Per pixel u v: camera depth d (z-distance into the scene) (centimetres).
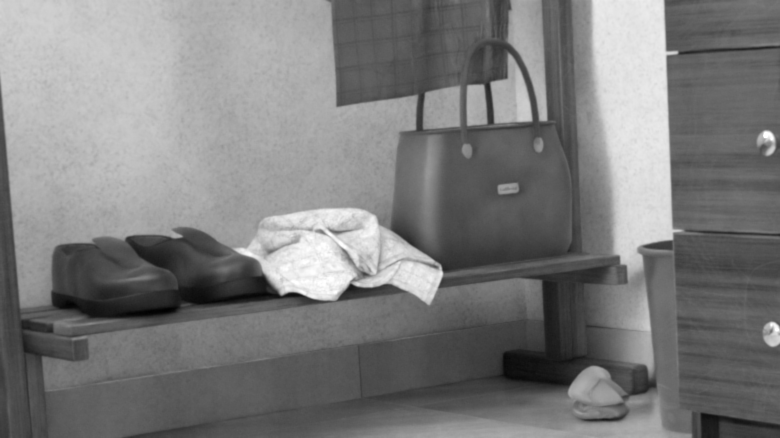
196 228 315.0
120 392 308.8
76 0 300.5
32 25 296.9
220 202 317.0
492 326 347.3
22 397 277.1
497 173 312.0
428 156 305.7
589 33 330.3
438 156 305.4
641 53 321.1
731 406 255.1
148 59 307.9
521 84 345.9
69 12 300.0
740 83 246.6
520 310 351.8
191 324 315.9
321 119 326.0
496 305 348.8
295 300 284.8
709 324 256.4
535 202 315.9
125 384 309.1
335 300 285.6
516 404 318.7
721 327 254.7
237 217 318.9
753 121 245.7
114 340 308.8
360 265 292.3
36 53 297.7
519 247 315.5
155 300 269.4
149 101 308.6
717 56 249.2
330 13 325.2
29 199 299.0
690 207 256.4
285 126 322.4
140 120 308.0
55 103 300.0
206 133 314.5
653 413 303.6
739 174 248.7
